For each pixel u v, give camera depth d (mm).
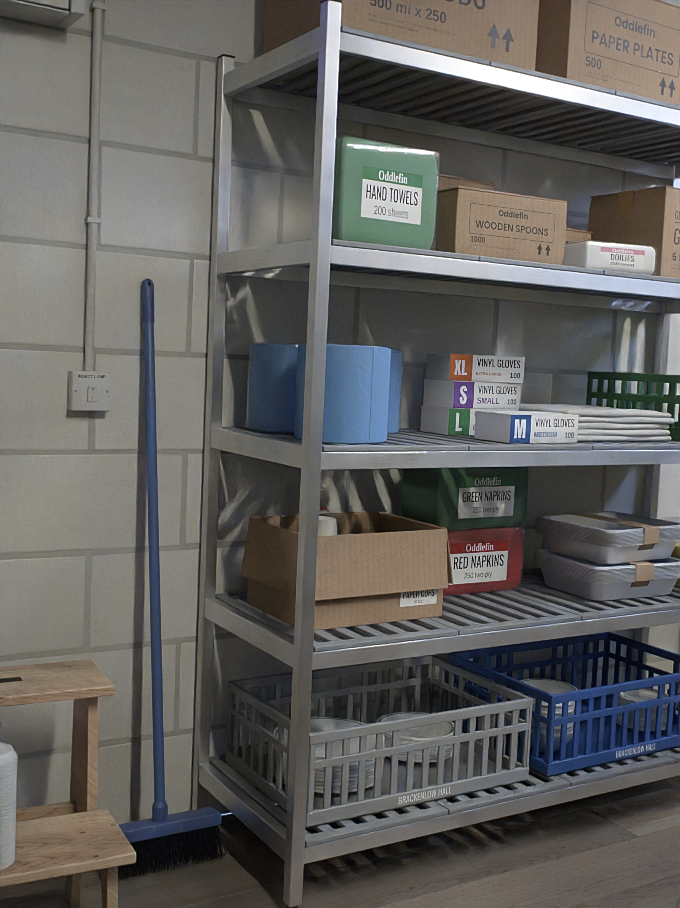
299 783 2100
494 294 2843
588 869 2401
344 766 2215
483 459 2268
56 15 2143
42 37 2210
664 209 2636
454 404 2547
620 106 2377
